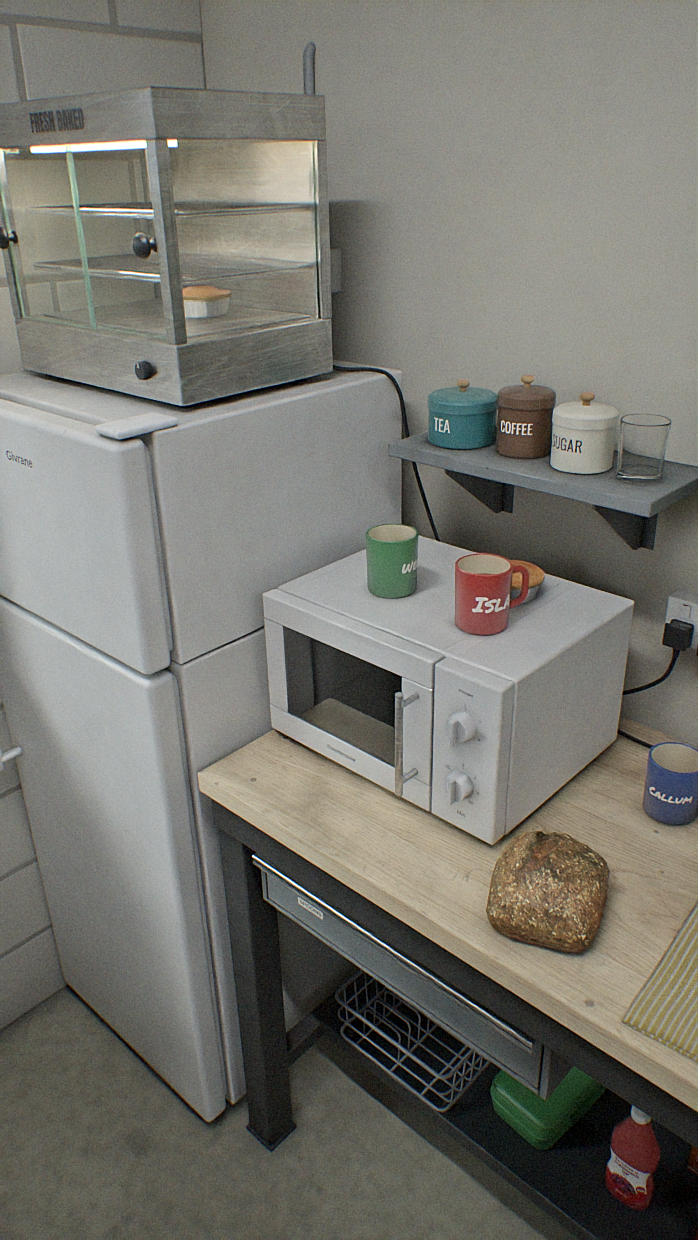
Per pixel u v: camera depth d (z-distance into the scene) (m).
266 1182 1.776
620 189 1.308
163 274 1.260
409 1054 1.648
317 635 1.386
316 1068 1.998
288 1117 1.851
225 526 1.403
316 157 1.385
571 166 1.346
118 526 1.280
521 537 1.638
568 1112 1.605
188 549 1.362
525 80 1.349
